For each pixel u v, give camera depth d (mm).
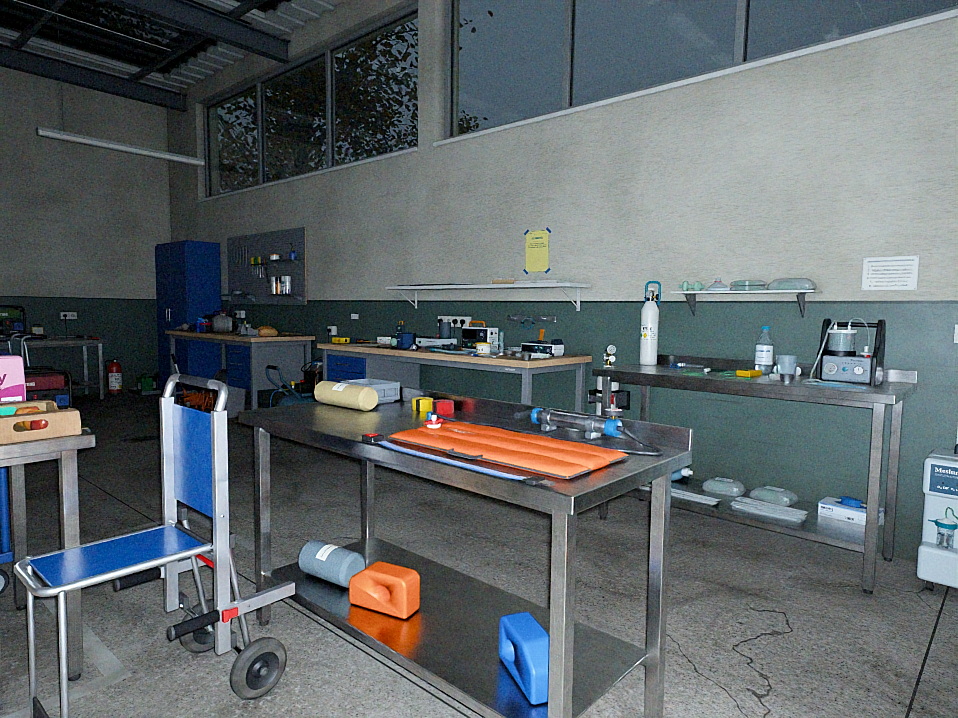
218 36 5784
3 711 1797
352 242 5792
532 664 1521
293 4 5741
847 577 2767
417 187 5150
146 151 6393
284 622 2293
